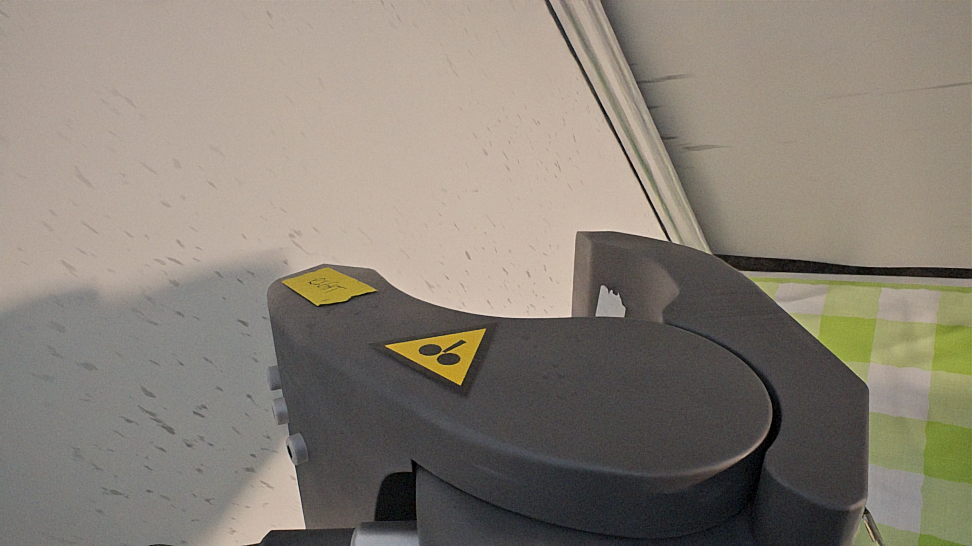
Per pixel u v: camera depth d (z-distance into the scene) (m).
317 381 0.108
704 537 0.080
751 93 0.403
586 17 0.367
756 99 0.405
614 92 0.409
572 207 0.410
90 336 0.193
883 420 0.427
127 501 0.203
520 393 0.090
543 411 0.086
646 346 0.102
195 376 0.220
